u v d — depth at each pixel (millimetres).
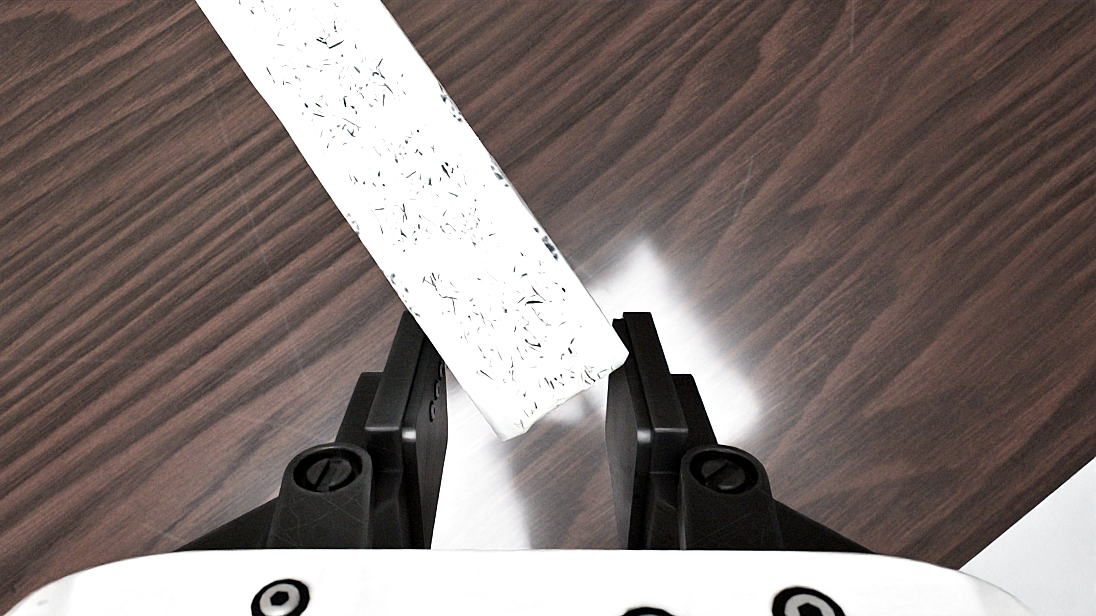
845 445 353
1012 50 376
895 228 366
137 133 395
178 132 394
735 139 377
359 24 118
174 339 378
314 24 118
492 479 359
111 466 370
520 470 359
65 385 377
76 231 389
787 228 369
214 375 374
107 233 388
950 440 351
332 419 368
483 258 116
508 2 394
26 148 397
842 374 358
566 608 61
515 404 115
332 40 118
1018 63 375
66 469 371
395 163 117
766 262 367
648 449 107
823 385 357
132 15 405
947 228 365
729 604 62
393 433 104
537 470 359
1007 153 369
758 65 382
